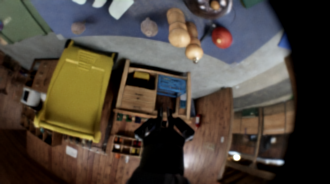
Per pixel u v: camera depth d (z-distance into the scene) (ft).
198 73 4.897
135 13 0.796
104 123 6.102
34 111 5.239
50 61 5.634
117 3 0.672
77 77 3.784
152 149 0.437
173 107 6.281
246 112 7.808
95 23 0.975
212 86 5.836
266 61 1.389
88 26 1.024
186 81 5.084
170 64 4.875
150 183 0.255
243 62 2.491
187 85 4.909
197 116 8.066
